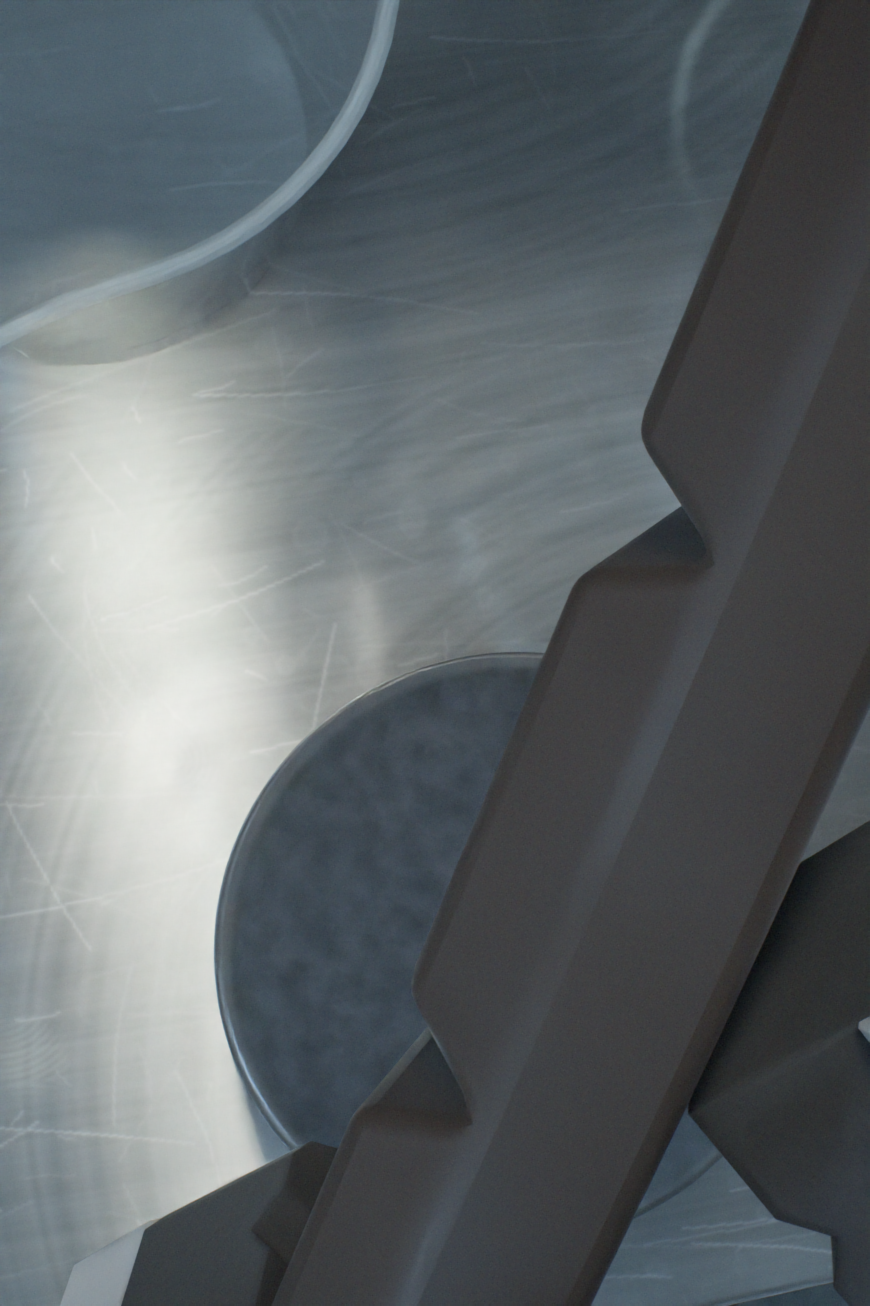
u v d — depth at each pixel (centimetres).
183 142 49.7
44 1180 49.0
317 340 49.8
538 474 50.2
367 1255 9.1
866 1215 9.9
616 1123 8.7
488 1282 8.9
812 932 10.3
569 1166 8.8
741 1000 10.2
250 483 49.7
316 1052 42.8
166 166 49.6
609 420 50.3
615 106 50.5
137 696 49.4
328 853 42.9
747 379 8.2
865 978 9.7
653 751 8.5
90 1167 49.1
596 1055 8.7
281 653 49.6
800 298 8.1
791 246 8.2
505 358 50.2
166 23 49.7
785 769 8.4
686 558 8.6
